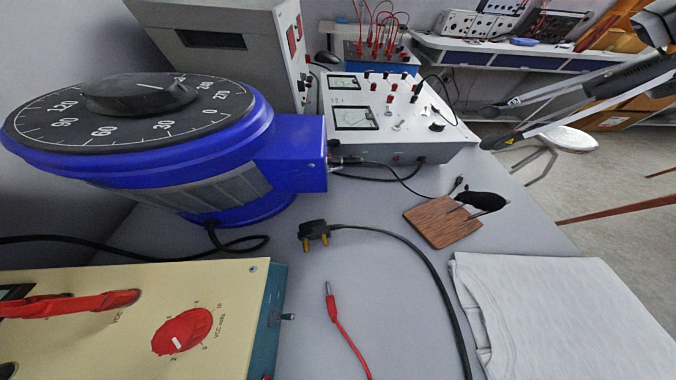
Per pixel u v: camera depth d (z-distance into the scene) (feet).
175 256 0.657
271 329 0.455
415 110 1.031
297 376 0.483
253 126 0.444
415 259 0.708
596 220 3.654
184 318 0.317
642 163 5.093
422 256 0.702
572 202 3.935
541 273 0.669
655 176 4.740
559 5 3.958
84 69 0.665
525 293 0.626
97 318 0.340
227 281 0.394
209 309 0.361
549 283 0.651
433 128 0.888
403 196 0.913
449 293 0.638
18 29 0.526
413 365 0.511
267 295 0.435
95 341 0.320
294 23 1.095
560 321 0.582
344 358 0.511
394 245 0.740
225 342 0.331
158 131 0.362
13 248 0.508
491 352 0.524
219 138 0.387
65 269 0.389
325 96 1.072
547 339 0.549
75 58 0.642
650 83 0.655
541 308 0.599
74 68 0.639
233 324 0.348
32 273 0.380
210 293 0.378
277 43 0.827
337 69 2.083
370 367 0.503
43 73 0.570
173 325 0.310
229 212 0.618
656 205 2.311
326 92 1.110
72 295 0.358
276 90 1.037
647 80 0.663
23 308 0.237
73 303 0.277
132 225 0.722
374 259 0.698
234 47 0.866
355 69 1.641
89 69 0.679
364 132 0.849
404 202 0.888
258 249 0.693
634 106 5.176
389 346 0.535
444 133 0.891
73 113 0.383
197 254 0.651
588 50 3.970
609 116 5.523
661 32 0.572
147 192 0.419
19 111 0.375
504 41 4.006
